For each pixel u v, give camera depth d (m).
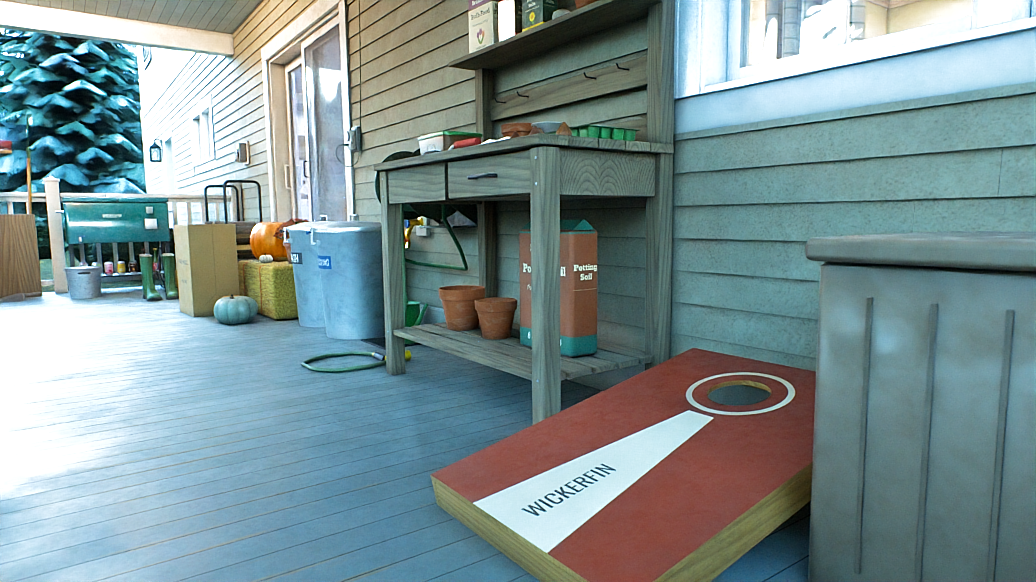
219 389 2.442
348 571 1.166
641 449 1.368
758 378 1.620
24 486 1.560
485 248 2.838
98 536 1.307
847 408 1.026
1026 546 0.844
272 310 4.105
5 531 1.333
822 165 1.640
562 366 1.933
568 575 1.040
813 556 1.094
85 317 4.348
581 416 1.577
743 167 1.820
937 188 1.425
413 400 2.263
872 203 1.547
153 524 1.356
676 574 1.001
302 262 3.787
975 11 1.425
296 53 5.302
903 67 1.473
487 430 1.933
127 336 3.603
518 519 1.190
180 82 9.360
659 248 2.011
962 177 1.386
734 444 1.323
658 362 2.051
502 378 2.559
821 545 1.080
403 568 1.174
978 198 1.369
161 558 1.219
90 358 3.028
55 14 5.728
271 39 5.498
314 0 4.572
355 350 3.142
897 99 1.488
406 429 1.951
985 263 0.842
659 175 1.987
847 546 1.043
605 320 2.333
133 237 5.836
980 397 0.874
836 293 1.027
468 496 1.300
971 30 1.347
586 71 2.329
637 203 2.164
